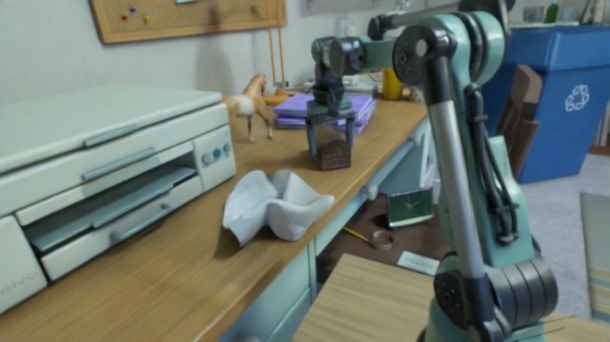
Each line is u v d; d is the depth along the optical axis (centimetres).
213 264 42.2
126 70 81.8
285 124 90.6
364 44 44.2
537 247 29.2
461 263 23.2
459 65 25.9
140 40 83.4
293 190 48.4
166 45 89.5
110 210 44.8
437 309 31.6
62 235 40.1
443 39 22.1
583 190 194.6
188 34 92.7
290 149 76.4
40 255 43.5
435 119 23.1
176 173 54.4
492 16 26.9
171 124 49.9
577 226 164.7
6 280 35.8
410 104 105.4
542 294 25.6
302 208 43.5
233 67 111.5
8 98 64.0
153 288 39.0
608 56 176.5
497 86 206.8
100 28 73.8
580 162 206.0
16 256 36.2
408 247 87.1
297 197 48.4
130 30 79.6
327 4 153.6
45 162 37.5
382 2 206.7
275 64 129.9
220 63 106.5
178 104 51.3
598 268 138.3
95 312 36.3
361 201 72.9
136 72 84.0
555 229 163.5
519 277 25.6
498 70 203.9
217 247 45.3
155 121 48.0
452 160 22.7
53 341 33.3
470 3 30.7
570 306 122.6
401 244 88.3
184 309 35.9
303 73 147.5
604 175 209.3
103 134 42.0
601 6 214.8
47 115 49.5
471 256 22.6
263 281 40.4
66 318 35.8
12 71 63.8
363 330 48.9
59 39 69.1
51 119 47.2
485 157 25.6
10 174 35.0
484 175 25.6
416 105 104.0
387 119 92.7
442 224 30.3
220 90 108.6
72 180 39.6
